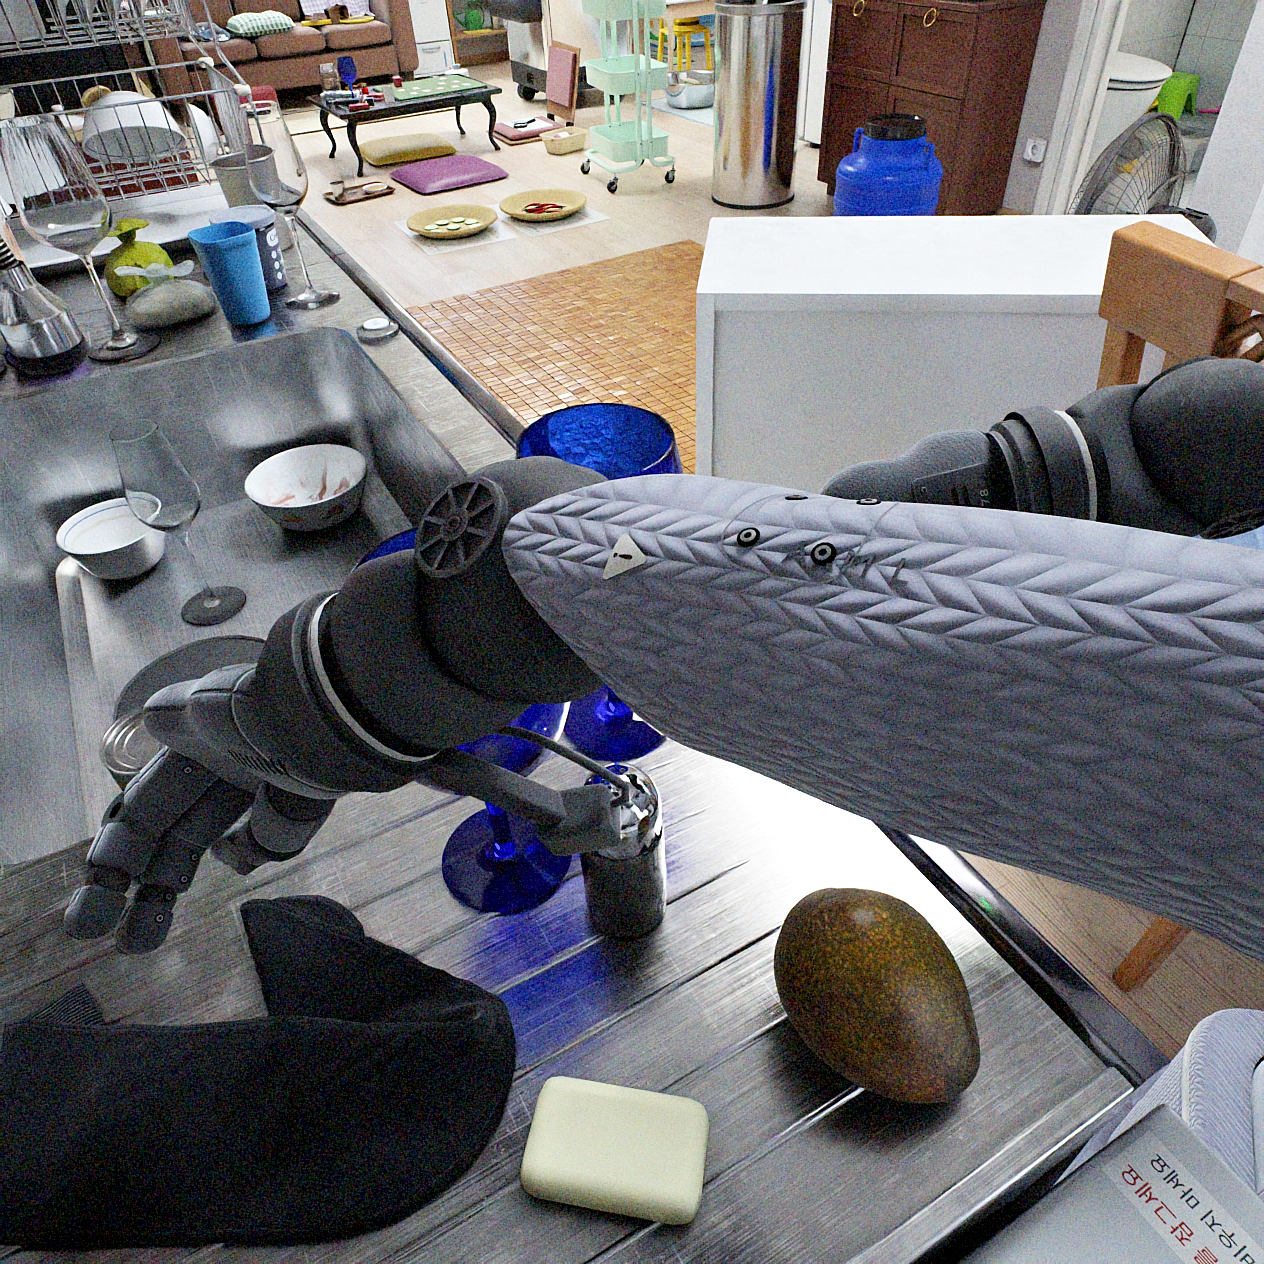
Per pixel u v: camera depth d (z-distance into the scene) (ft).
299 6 20.050
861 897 1.212
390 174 15.319
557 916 1.487
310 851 1.607
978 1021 1.327
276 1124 1.236
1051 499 1.171
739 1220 1.149
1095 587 0.473
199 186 4.732
